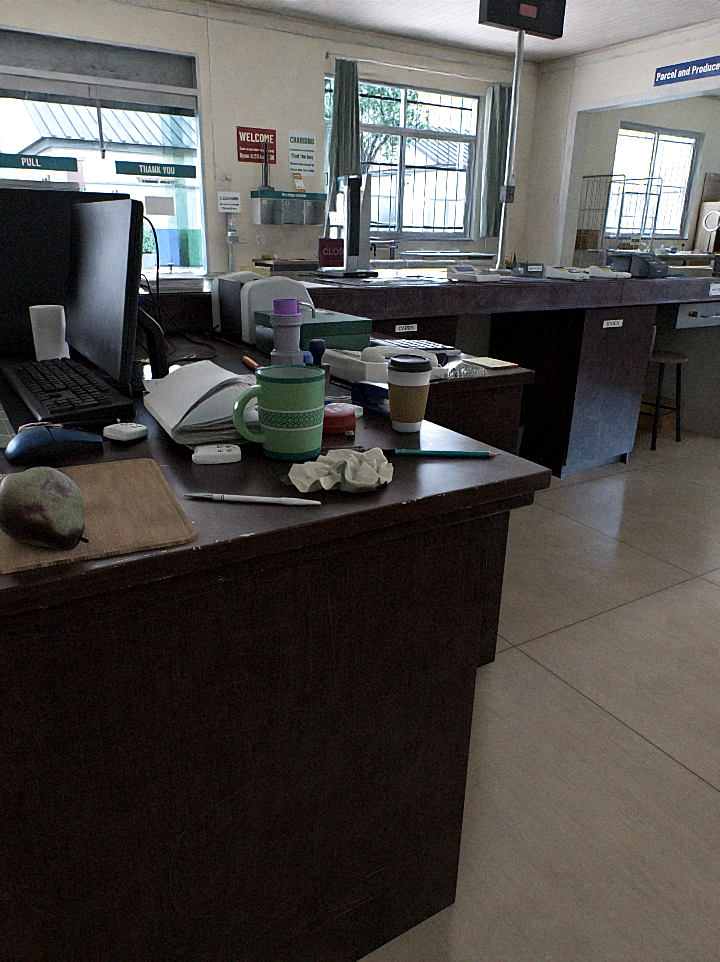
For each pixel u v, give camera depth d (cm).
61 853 70.1
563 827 126.7
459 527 86.0
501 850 121.7
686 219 1006.2
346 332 152.0
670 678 170.0
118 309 106.0
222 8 595.7
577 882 116.0
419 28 658.0
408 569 83.5
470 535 87.4
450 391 139.0
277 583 74.0
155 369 129.8
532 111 798.3
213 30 597.7
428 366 98.7
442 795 101.3
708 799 133.7
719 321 330.2
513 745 146.7
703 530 256.0
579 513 269.2
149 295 184.8
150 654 68.5
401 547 81.8
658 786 136.6
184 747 74.1
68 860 70.8
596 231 866.7
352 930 99.8
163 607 67.6
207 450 87.3
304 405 85.8
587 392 295.9
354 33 662.6
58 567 59.9
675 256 892.1
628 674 171.2
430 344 168.3
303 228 695.8
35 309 138.5
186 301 190.6
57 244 150.6
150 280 196.3
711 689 166.2
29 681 62.8
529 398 315.1
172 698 71.4
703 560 232.3
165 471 83.8
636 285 285.5
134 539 64.6
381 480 79.6
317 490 78.3
